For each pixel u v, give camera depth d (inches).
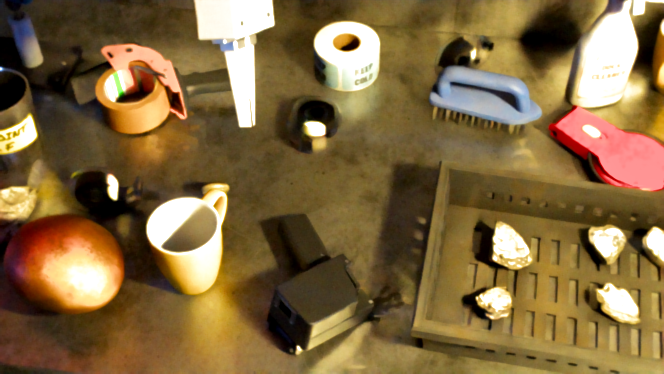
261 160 53.35
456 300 46.93
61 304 43.74
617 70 53.85
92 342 45.62
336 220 50.50
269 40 60.08
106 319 46.47
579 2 57.31
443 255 48.74
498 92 54.86
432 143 54.17
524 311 46.49
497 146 54.00
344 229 50.10
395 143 54.17
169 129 54.94
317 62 56.61
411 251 49.13
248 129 54.94
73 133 54.78
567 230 49.78
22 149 51.96
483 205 50.56
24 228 44.81
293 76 57.88
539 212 50.11
